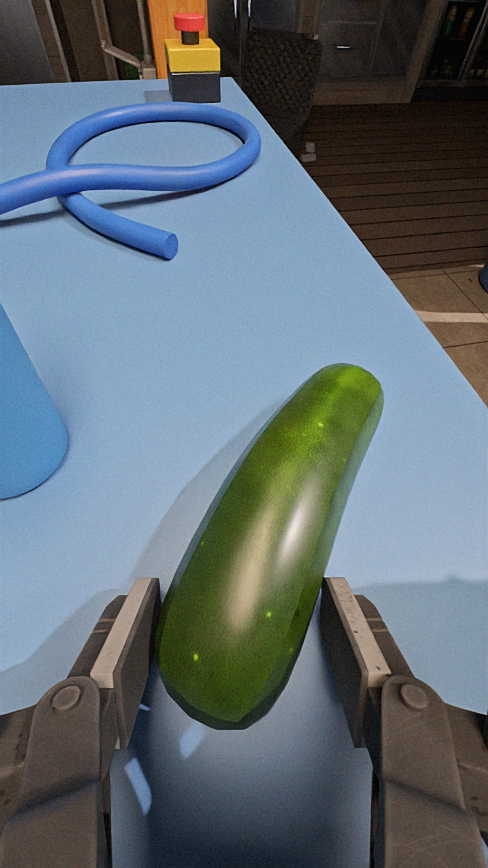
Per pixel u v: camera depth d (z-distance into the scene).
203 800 0.100
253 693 0.084
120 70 2.922
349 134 2.551
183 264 0.252
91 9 2.734
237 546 0.096
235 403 0.182
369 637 0.083
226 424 0.175
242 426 0.174
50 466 0.149
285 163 0.361
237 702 0.083
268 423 0.129
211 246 0.267
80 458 0.162
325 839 0.096
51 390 0.184
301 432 0.117
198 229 0.281
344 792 0.102
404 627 0.127
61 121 0.419
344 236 0.280
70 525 0.145
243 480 0.109
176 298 0.230
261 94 2.227
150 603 0.100
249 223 0.288
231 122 0.396
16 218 0.285
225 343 0.207
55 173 0.258
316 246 0.271
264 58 2.101
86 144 0.378
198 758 0.105
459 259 1.633
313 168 2.179
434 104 3.073
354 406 0.131
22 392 0.120
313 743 0.108
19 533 0.142
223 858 0.094
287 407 0.132
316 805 0.100
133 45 2.814
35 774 0.054
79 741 0.059
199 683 0.084
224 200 0.310
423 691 0.067
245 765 0.105
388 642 0.087
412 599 0.132
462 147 2.473
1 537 0.141
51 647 0.121
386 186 2.060
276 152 0.377
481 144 2.522
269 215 0.297
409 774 0.054
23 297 0.227
